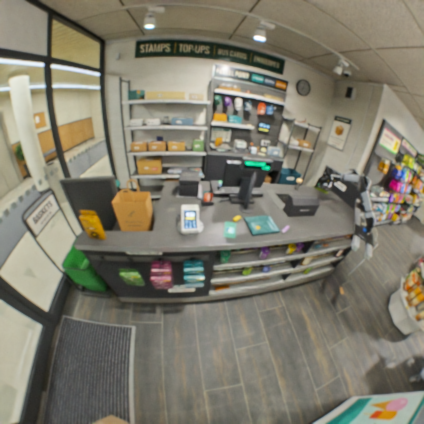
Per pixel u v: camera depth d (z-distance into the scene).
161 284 0.785
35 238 0.715
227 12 0.872
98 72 1.396
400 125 1.517
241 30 1.224
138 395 0.611
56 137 1.014
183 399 0.653
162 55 1.562
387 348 0.747
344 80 1.792
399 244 2.205
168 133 2.329
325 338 1.042
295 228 0.972
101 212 1.382
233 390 0.739
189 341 1.052
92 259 0.757
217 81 1.932
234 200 1.119
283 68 1.841
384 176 2.141
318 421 0.384
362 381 0.578
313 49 1.232
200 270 0.820
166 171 2.482
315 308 1.323
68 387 0.451
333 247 1.178
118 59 1.470
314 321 1.205
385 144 1.687
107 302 1.185
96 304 1.137
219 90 1.892
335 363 0.815
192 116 2.229
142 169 2.269
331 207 1.267
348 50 0.896
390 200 2.124
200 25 1.173
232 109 2.225
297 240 0.911
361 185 0.880
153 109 2.057
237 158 2.348
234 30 1.246
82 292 1.147
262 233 0.886
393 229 2.677
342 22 0.539
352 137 1.974
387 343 0.793
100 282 1.138
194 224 0.823
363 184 0.863
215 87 1.985
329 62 1.406
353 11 0.360
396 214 2.745
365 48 0.697
